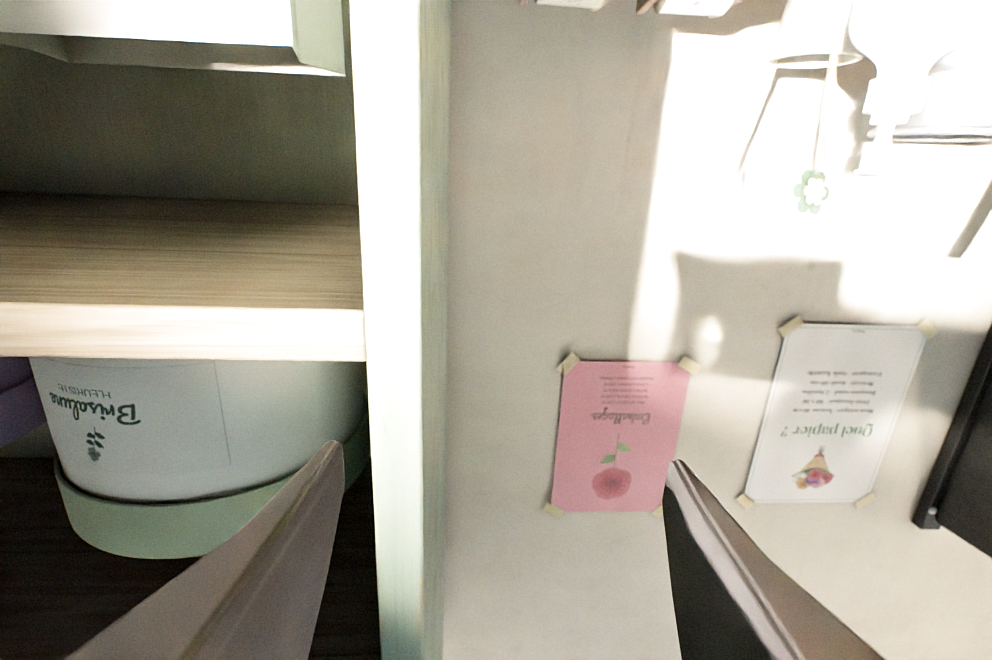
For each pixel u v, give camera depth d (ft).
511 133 1.832
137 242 0.881
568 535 2.495
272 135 1.637
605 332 2.131
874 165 1.076
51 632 1.272
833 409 2.335
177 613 0.211
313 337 0.563
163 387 0.766
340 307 0.564
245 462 0.858
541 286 2.041
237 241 0.934
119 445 0.791
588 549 2.535
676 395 2.250
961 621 2.917
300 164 1.673
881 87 1.028
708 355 2.203
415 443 0.600
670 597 2.690
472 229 1.942
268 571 0.250
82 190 1.654
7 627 1.280
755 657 0.231
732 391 2.274
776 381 2.261
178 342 0.554
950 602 2.855
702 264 2.056
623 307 2.097
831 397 2.311
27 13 0.756
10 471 1.879
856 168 1.964
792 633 0.215
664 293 2.088
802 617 0.223
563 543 2.511
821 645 0.210
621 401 2.240
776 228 2.025
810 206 1.421
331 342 0.566
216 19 0.758
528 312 2.076
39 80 1.539
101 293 0.574
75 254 0.766
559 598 2.636
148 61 1.031
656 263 2.041
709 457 2.392
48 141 1.598
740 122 1.875
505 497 2.389
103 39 1.018
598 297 2.074
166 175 1.656
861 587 2.764
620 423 2.279
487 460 2.311
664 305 2.107
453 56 1.733
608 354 2.167
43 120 1.577
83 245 0.834
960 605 2.870
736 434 2.357
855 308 2.174
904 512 2.597
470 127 1.816
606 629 2.739
